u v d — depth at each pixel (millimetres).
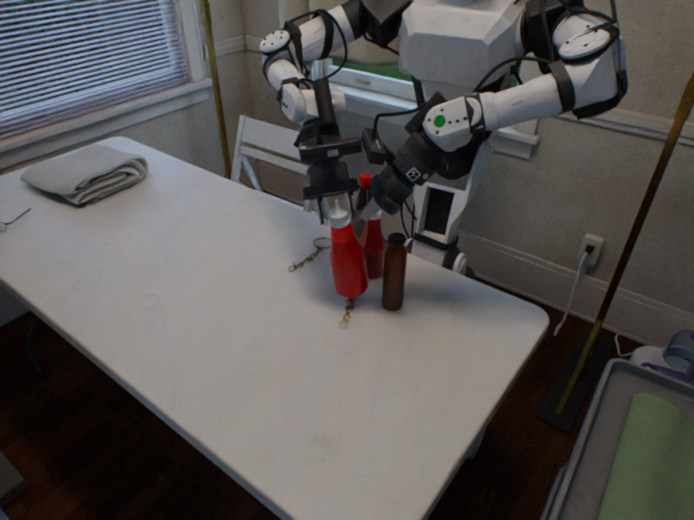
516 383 2000
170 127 2620
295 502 852
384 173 1077
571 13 1002
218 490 1650
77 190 1637
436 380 1062
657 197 1880
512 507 1600
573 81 867
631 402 866
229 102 2866
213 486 1661
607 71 866
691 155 1752
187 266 1388
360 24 1297
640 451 773
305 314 1229
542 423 1850
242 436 955
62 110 2217
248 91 2948
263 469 901
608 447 808
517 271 2391
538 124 2024
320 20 1264
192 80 2614
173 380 1065
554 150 2033
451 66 1185
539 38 1092
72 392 1975
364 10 1247
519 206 2242
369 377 1069
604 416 856
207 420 984
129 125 2420
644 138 1816
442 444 939
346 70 2537
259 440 948
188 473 1698
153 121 2529
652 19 1642
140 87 2442
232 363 1103
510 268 2407
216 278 1344
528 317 1216
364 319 1213
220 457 922
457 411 999
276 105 2880
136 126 2466
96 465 1723
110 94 2314
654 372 900
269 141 2122
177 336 1170
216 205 1655
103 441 1798
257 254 1432
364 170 2701
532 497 1626
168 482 1673
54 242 1485
